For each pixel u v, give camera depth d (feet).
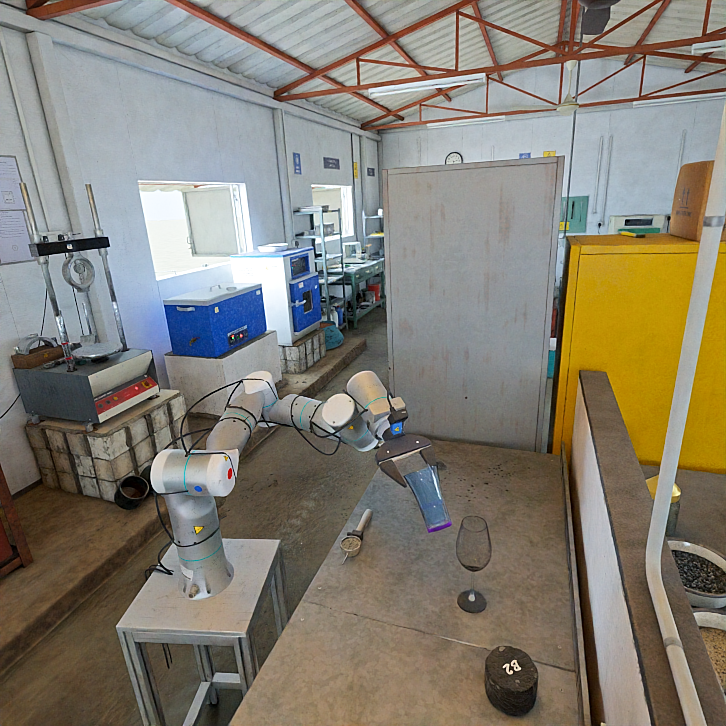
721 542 4.241
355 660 3.333
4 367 9.514
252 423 4.761
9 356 9.592
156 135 12.852
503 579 3.963
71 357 8.999
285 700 3.089
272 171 18.496
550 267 5.285
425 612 3.688
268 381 5.124
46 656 6.696
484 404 6.075
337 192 26.506
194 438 12.104
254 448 12.145
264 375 5.189
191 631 4.056
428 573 4.069
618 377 5.419
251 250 17.611
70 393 9.074
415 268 5.810
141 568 8.256
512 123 27.046
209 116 14.827
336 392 15.439
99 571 7.920
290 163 19.775
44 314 10.029
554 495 5.019
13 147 9.407
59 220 10.407
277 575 5.088
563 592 3.803
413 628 3.557
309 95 17.662
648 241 5.139
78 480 9.823
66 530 8.820
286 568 8.079
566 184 27.113
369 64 18.641
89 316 11.265
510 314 5.601
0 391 9.471
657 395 5.340
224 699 5.979
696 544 3.999
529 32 20.502
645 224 24.639
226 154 15.744
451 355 6.013
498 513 4.784
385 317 24.917
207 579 4.378
